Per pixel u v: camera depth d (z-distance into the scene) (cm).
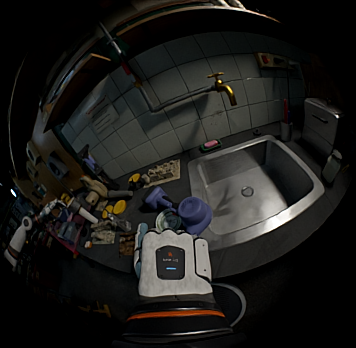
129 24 14.7
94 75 32.2
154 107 45.9
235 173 55.0
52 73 19.7
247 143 45.1
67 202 37.4
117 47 23.1
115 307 46.4
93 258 31.8
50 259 127.1
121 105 46.8
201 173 53.7
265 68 26.0
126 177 73.7
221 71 34.3
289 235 13.5
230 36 18.4
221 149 51.1
